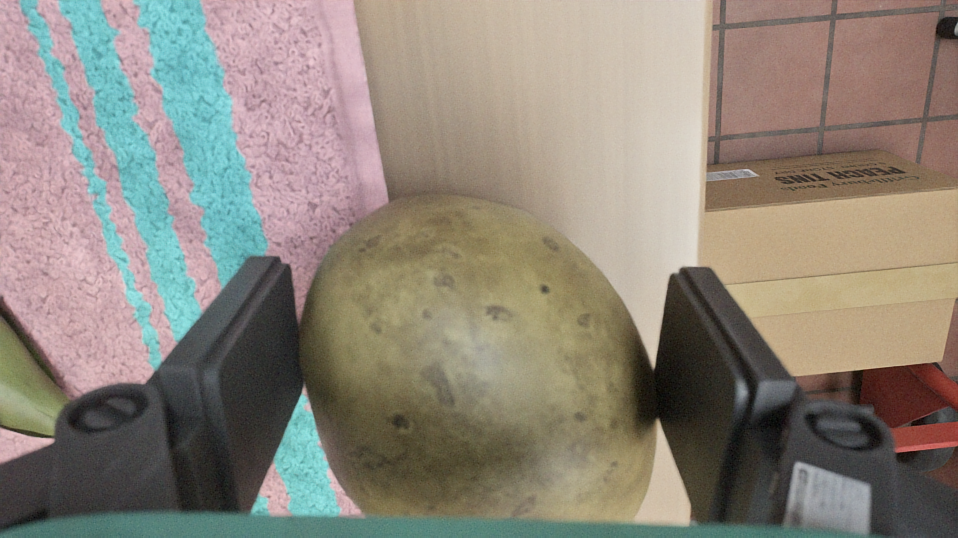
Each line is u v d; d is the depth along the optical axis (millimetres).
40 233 159
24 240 160
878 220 754
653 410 123
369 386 103
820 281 781
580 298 113
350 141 152
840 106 903
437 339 102
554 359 106
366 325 104
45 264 162
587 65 151
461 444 103
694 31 149
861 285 785
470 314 103
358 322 104
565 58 150
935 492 78
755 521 87
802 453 76
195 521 56
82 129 150
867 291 788
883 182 785
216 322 96
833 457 76
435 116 155
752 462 87
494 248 110
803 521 66
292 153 153
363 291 105
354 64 146
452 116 155
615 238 168
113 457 73
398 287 104
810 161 896
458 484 104
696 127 157
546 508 109
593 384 109
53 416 161
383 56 149
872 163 860
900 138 923
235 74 146
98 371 175
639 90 154
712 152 925
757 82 888
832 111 906
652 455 127
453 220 113
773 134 917
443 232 110
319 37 143
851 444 79
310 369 115
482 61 150
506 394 103
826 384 1087
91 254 162
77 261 162
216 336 92
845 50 873
